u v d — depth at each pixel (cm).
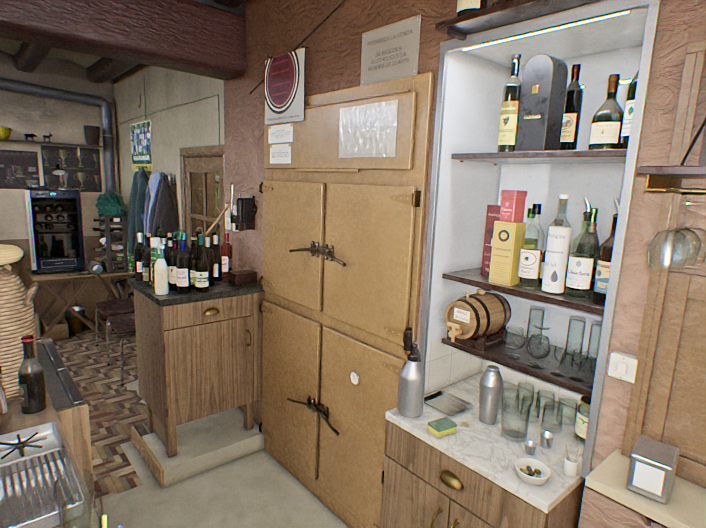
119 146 528.9
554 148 159.7
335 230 220.3
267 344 282.3
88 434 152.9
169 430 269.9
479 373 219.7
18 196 484.3
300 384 257.1
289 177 251.4
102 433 315.8
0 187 473.3
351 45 207.2
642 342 124.3
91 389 378.9
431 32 172.7
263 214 271.7
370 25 196.9
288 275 256.5
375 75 196.8
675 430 121.8
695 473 118.5
